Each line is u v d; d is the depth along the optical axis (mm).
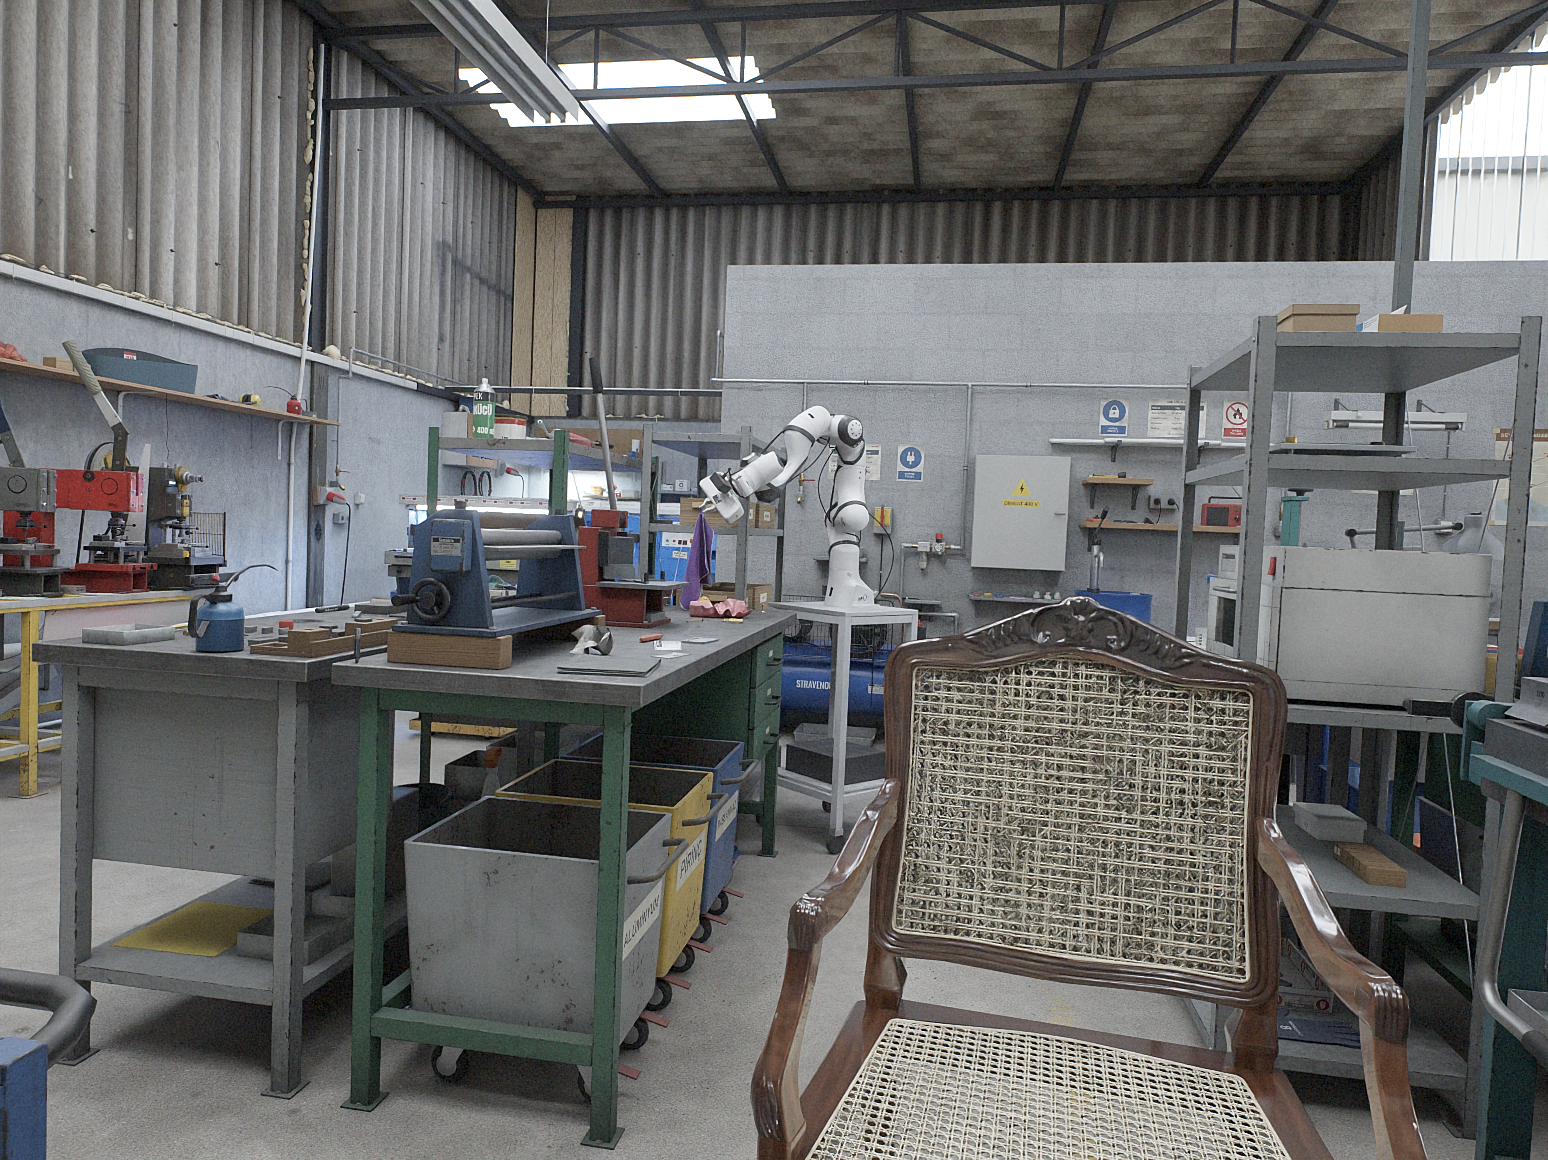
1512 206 6540
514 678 1799
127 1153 1751
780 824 3889
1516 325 5187
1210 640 2494
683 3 6493
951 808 1497
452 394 8757
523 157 9329
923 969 2633
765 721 3211
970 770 1499
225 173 6121
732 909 2995
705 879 2670
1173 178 9281
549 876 1888
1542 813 1303
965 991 2514
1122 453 5553
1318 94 7441
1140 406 5527
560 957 1898
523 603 2078
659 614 2855
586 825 2237
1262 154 8646
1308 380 2347
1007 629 1503
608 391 8437
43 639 3941
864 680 5415
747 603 3877
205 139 5944
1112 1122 1215
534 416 10481
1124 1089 1404
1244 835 1391
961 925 1469
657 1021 2150
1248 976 1363
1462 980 2222
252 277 6348
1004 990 2529
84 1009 643
